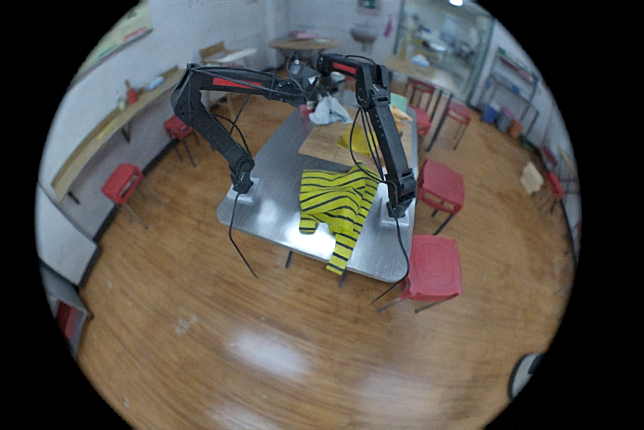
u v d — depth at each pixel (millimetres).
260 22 2321
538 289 1114
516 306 1083
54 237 783
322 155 812
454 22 7074
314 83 532
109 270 1257
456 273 827
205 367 979
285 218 658
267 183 735
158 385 852
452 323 1104
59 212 821
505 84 1854
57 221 808
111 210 1496
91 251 1221
